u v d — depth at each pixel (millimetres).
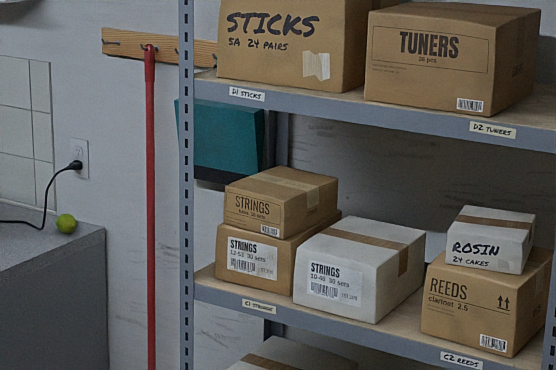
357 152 2393
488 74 1753
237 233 2148
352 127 2384
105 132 2789
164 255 2788
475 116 1779
